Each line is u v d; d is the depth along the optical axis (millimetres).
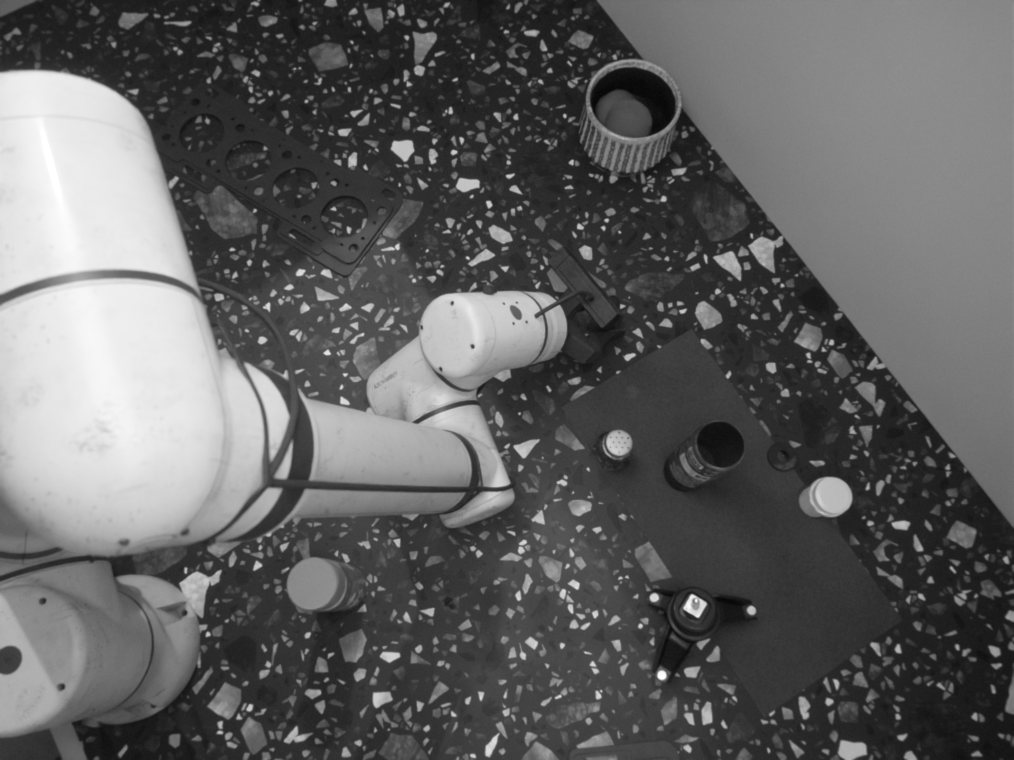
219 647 1093
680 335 1220
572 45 1374
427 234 1271
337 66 1361
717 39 1154
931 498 1153
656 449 1170
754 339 1222
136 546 427
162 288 443
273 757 1054
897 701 1075
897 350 1163
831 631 1098
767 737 1062
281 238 1265
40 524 404
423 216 1280
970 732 1064
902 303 1098
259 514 502
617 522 1142
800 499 1141
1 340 403
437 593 1114
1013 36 751
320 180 1290
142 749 1056
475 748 1057
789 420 1186
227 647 1093
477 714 1069
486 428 986
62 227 422
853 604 1108
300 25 1385
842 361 1212
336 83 1352
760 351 1216
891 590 1116
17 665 818
